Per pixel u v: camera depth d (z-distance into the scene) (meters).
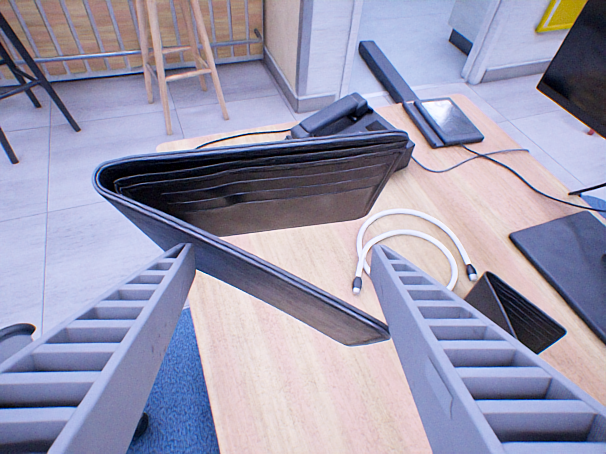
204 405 1.142
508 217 0.698
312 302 0.130
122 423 0.078
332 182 0.162
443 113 0.872
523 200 0.730
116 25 2.031
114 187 0.132
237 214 0.179
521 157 0.814
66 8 1.904
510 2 2.108
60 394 0.072
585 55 0.552
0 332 0.761
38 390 0.071
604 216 1.782
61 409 0.065
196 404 1.142
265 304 0.550
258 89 2.262
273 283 0.134
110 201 0.128
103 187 0.125
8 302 1.306
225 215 0.177
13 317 1.274
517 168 0.790
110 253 1.458
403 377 0.498
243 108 2.128
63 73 2.098
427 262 0.620
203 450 1.069
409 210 0.680
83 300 1.329
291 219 0.198
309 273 0.590
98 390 0.069
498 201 0.723
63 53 2.029
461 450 0.069
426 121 0.863
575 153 2.078
